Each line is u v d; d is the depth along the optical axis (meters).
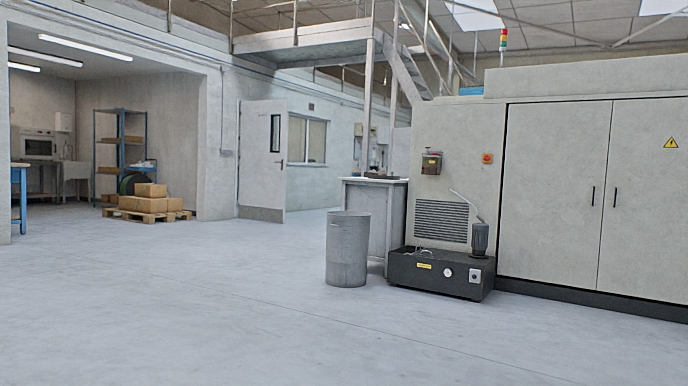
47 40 6.199
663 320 3.218
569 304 3.487
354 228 3.601
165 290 3.377
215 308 3.013
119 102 8.757
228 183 7.578
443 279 3.515
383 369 2.216
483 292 3.391
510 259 3.700
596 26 10.733
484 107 3.750
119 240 5.289
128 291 3.318
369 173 4.398
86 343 2.387
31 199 8.823
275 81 8.463
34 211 7.548
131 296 3.203
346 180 4.163
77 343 2.383
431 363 2.310
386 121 13.005
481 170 3.783
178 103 7.896
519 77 3.629
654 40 11.195
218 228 6.527
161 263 4.229
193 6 11.852
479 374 2.214
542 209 3.559
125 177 7.867
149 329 2.606
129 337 2.482
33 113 8.749
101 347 2.343
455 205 3.904
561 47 12.259
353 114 11.231
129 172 8.209
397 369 2.223
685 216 3.107
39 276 3.633
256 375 2.098
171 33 6.384
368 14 11.566
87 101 9.300
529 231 3.615
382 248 4.041
